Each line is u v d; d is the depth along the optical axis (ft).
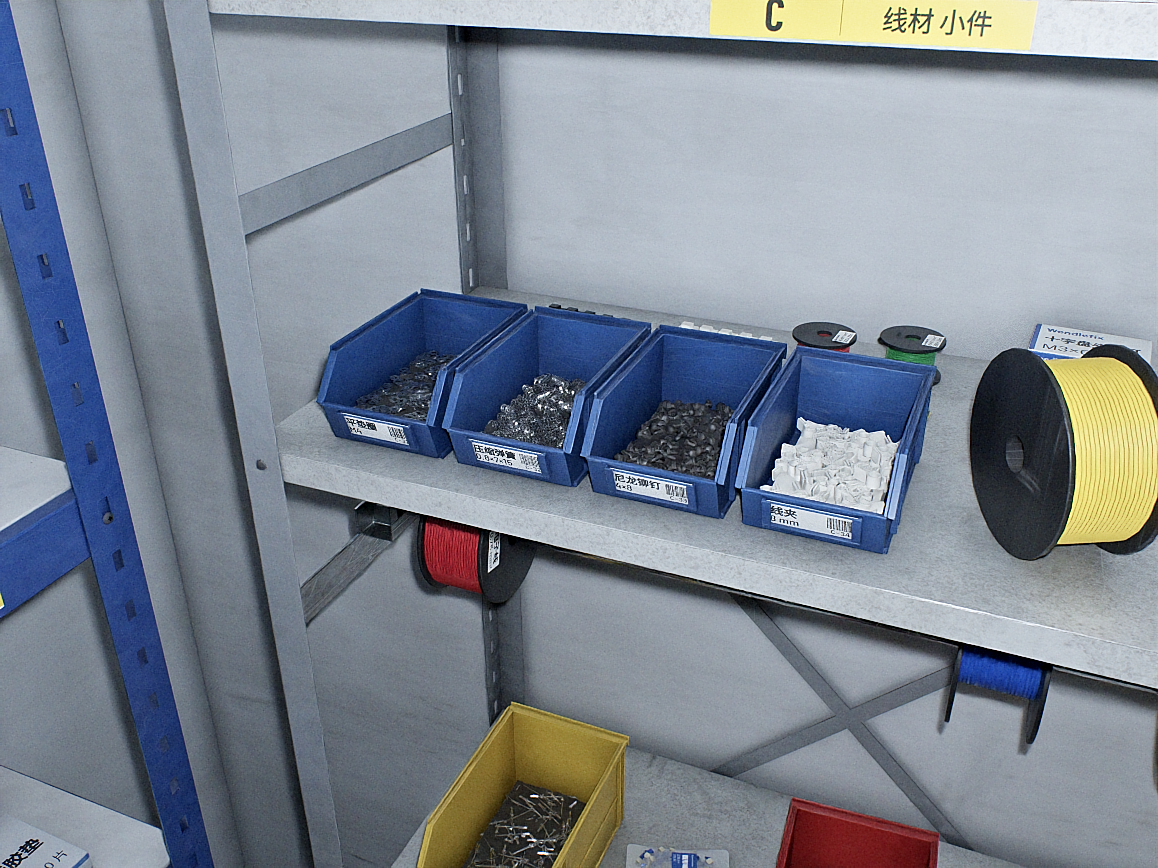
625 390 2.650
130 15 4.037
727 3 1.861
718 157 3.368
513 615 4.521
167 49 4.036
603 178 3.554
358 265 4.114
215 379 4.693
